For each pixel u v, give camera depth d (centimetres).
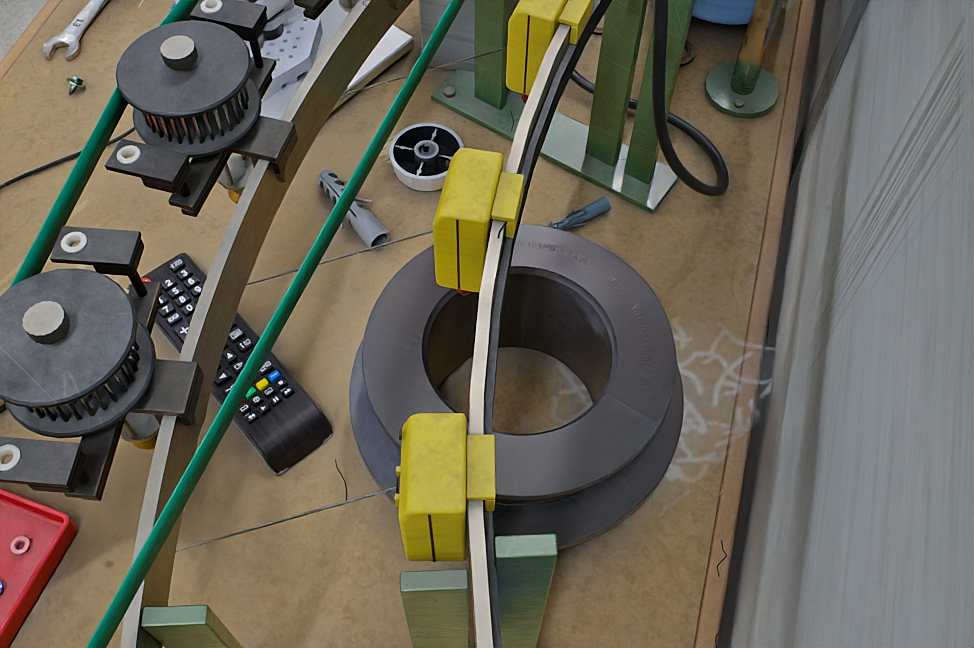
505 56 72.8
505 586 35.8
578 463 51.8
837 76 69.1
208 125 47.9
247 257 49.8
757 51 74.5
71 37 81.2
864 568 35.4
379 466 56.8
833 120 66.3
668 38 61.8
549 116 45.9
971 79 36.9
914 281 38.0
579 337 61.3
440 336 59.4
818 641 38.9
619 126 70.5
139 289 44.8
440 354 61.0
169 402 42.4
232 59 47.9
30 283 40.9
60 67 80.1
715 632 56.7
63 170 74.3
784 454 55.1
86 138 76.1
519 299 60.9
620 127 70.5
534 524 55.1
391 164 75.0
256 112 49.9
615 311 56.8
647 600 57.6
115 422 40.9
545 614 57.1
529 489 51.1
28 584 55.8
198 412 44.3
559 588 57.9
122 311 40.2
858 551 36.6
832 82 70.0
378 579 58.1
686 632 56.6
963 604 26.0
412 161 74.5
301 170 74.6
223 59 47.9
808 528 45.2
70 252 42.5
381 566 58.5
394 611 57.1
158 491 40.7
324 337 66.8
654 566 58.6
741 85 77.6
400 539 59.4
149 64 47.7
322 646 56.0
